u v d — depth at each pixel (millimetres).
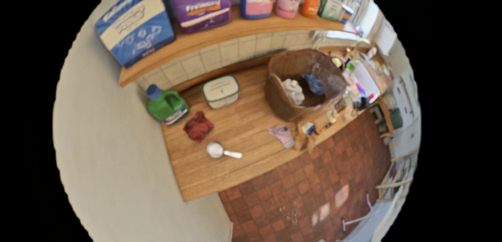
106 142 256
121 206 211
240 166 654
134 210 253
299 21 366
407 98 700
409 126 718
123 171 291
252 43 651
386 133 1383
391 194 770
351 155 1518
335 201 1330
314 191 1402
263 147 681
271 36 637
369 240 343
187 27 306
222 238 783
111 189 207
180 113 666
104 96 281
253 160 662
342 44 864
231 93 651
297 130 706
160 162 558
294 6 307
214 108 736
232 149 679
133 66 304
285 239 1214
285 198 1396
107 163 233
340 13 360
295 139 672
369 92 999
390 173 1171
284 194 1412
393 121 1148
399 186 613
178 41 324
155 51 316
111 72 328
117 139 314
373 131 1620
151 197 370
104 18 101
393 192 759
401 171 809
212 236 657
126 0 110
